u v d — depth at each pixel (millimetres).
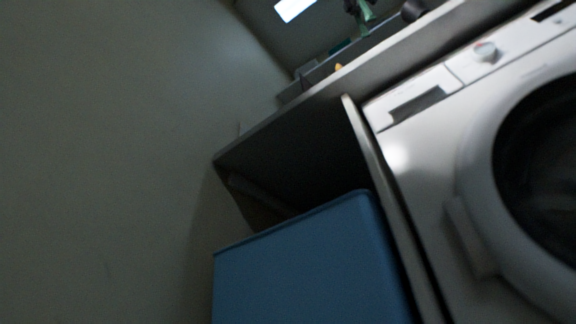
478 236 320
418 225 407
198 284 538
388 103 580
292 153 784
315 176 889
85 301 349
